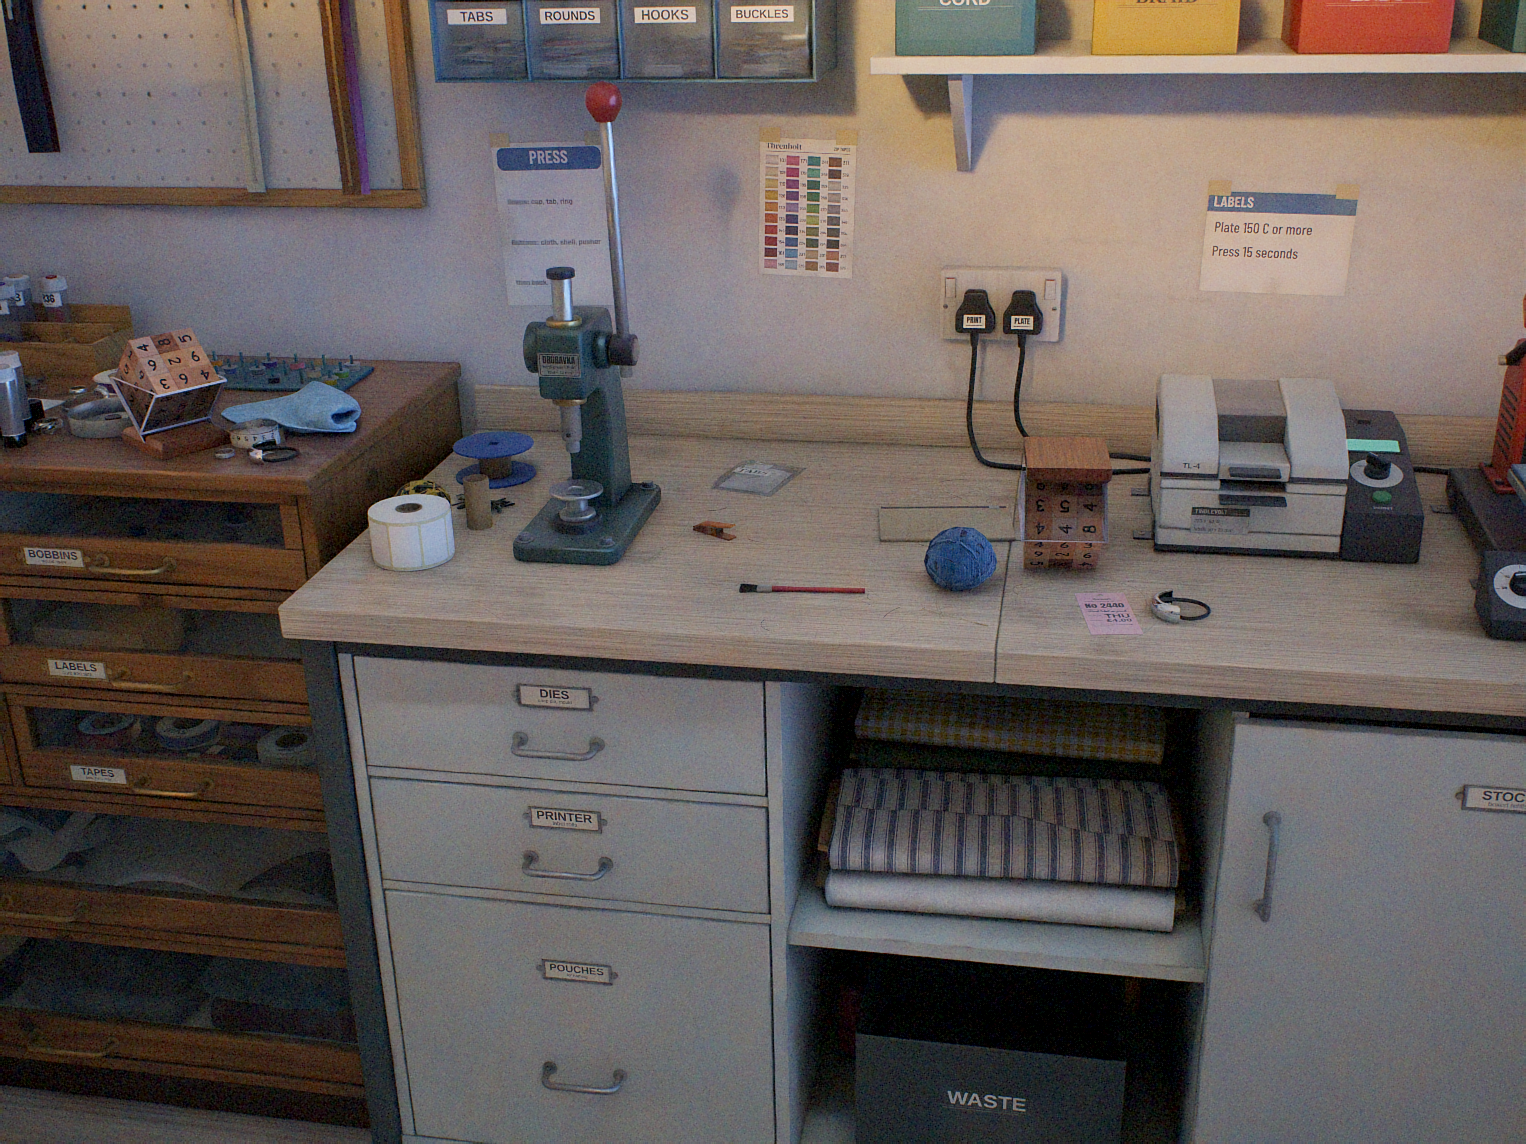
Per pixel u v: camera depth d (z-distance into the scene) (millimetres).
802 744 1816
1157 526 1768
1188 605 1641
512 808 1771
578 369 1728
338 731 1767
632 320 2152
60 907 2120
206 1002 2290
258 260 2218
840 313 2096
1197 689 1533
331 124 2105
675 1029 1845
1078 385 2074
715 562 1773
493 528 1883
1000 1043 2114
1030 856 1757
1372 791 1556
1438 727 2098
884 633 1596
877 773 1915
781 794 1702
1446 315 1958
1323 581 1689
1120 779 1932
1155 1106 2002
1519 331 1950
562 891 1801
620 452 1887
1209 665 1522
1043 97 1949
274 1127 2216
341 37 2009
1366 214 1931
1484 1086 1657
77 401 2079
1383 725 1836
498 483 2016
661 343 2156
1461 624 1585
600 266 2129
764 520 1887
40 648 1967
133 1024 2187
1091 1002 2127
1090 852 1754
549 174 2095
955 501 1930
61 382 2162
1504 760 1519
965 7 1749
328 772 1791
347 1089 2146
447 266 2171
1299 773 1563
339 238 2184
